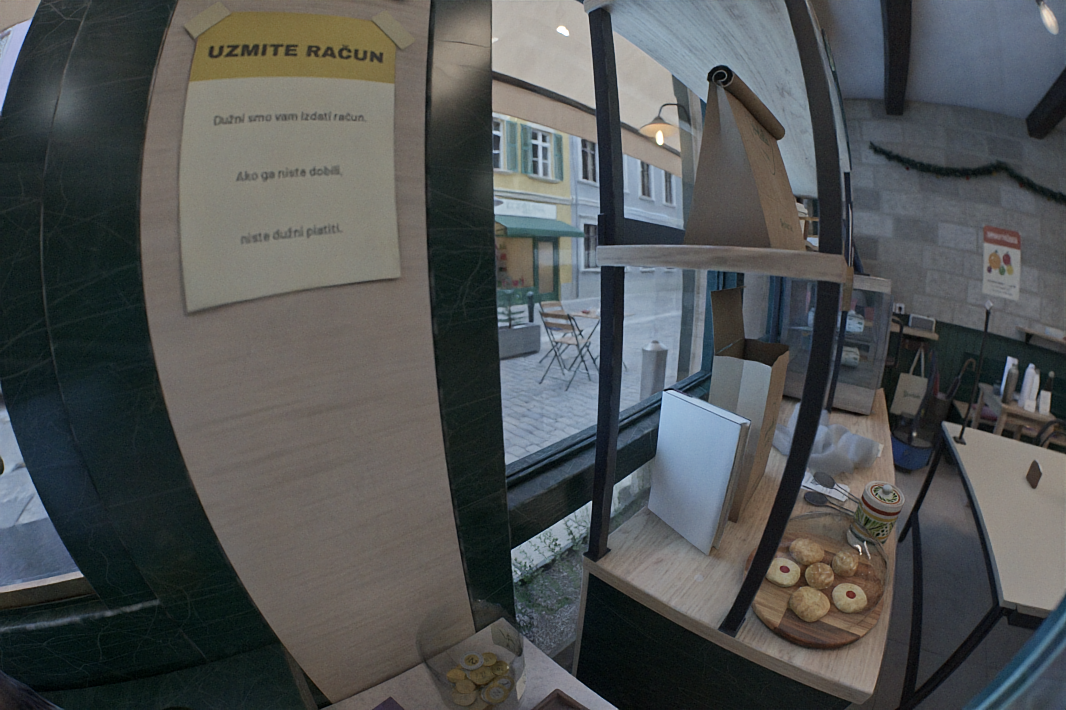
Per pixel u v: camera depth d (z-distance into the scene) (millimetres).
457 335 301
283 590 226
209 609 181
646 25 314
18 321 77
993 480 577
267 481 214
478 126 269
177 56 106
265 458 212
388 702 272
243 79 144
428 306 278
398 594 304
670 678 405
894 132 1751
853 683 199
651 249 334
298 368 220
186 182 142
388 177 231
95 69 66
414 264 263
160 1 74
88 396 120
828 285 222
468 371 315
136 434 146
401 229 250
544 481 441
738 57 345
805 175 835
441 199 265
